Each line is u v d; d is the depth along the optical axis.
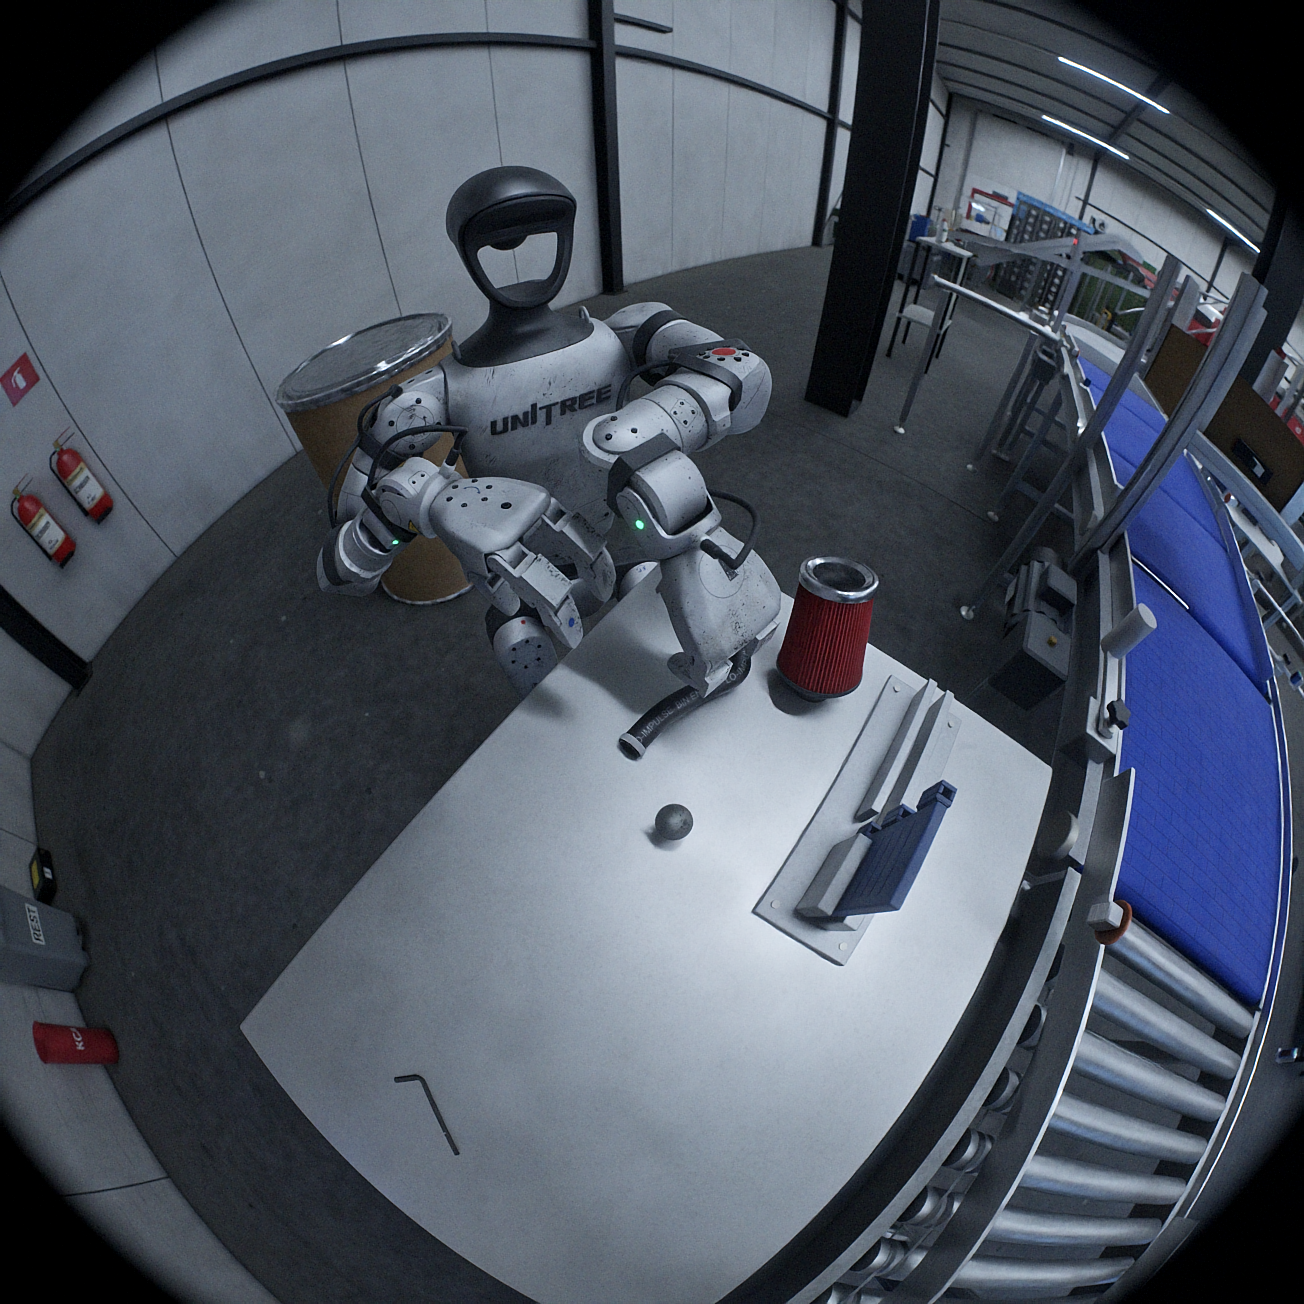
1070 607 0.617
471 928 0.365
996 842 0.388
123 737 1.345
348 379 0.917
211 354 1.489
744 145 3.204
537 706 0.477
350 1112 0.254
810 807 0.420
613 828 0.415
